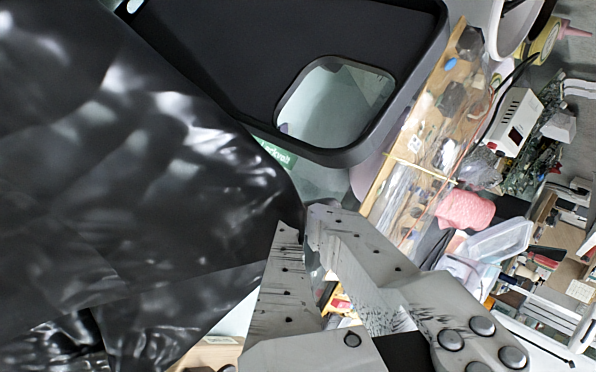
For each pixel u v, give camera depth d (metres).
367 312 0.150
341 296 0.635
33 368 0.228
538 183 1.483
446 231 0.985
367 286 0.145
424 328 0.119
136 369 0.211
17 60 0.116
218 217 0.172
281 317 0.130
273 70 0.188
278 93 0.182
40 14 0.117
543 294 4.864
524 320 3.670
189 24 0.216
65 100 0.126
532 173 1.344
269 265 0.147
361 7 0.186
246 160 0.160
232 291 0.202
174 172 0.153
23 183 0.150
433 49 0.159
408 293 0.125
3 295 0.187
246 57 0.196
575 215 2.203
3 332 0.195
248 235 0.174
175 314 0.202
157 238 0.176
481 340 0.115
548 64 0.892
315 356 0.113
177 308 0.201
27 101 0.123
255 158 0.162
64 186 0.154
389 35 0.176
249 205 0.169
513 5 0.483
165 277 0.187
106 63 0.127
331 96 0.429
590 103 0.985
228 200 0.167
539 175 1.385
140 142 0.142
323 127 0.442
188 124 0.146
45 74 0.120
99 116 0.133
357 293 0.154
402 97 0.156
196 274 0.186
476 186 1.090
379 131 0.154
